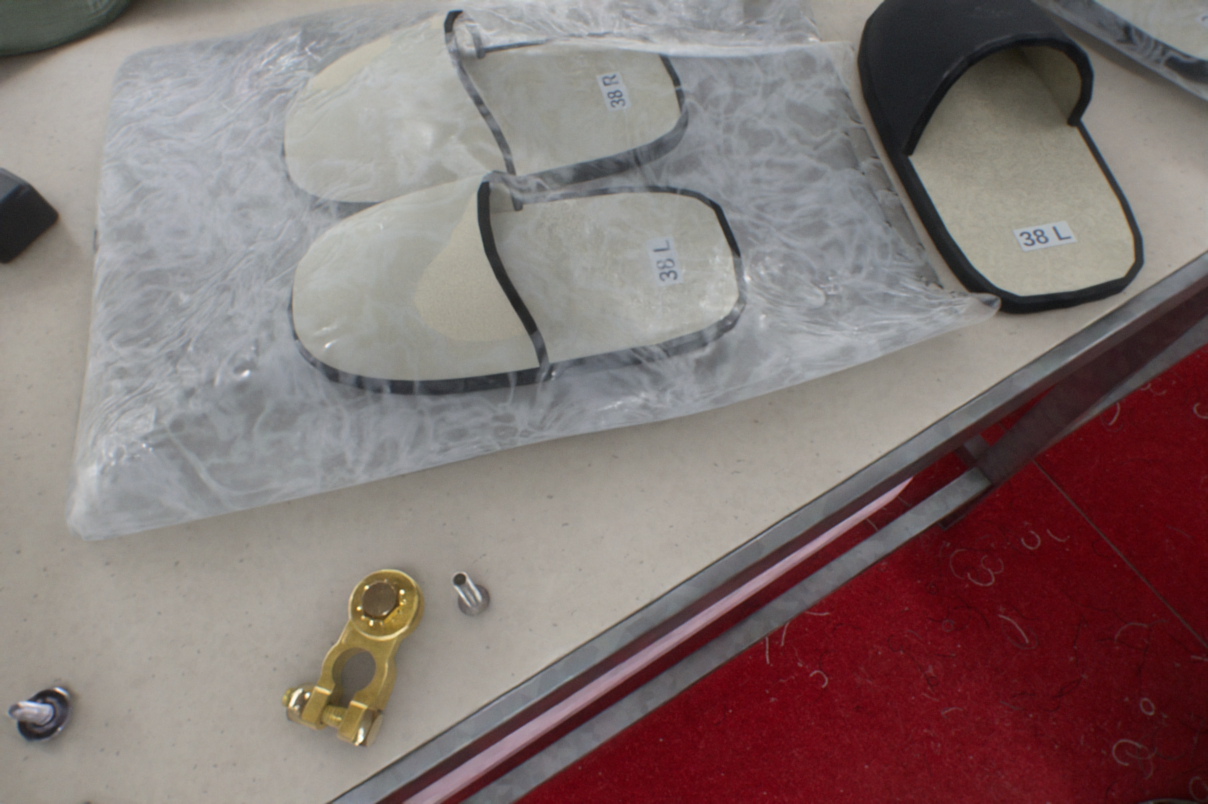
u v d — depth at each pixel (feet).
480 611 1.312
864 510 2.328
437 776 1.329
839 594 3.859
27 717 1.218
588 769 3.549
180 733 1.260
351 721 1.204
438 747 1.246
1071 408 2.838
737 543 1.375
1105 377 2.639
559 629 1.318
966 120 1.708
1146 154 1.724
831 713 3.629
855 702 3.647
